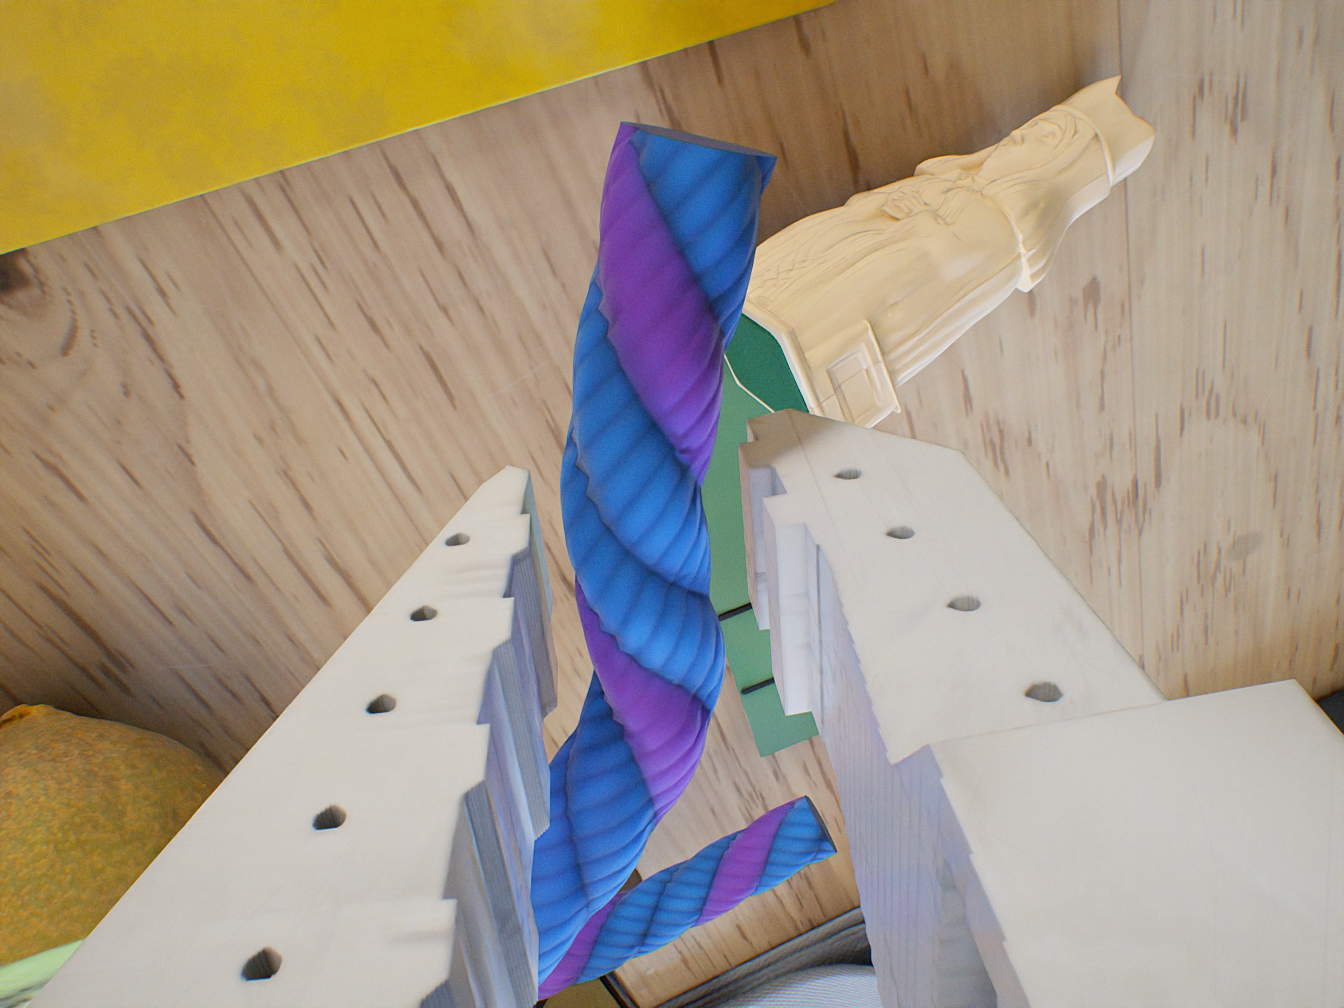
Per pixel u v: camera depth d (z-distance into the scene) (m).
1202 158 0.175
